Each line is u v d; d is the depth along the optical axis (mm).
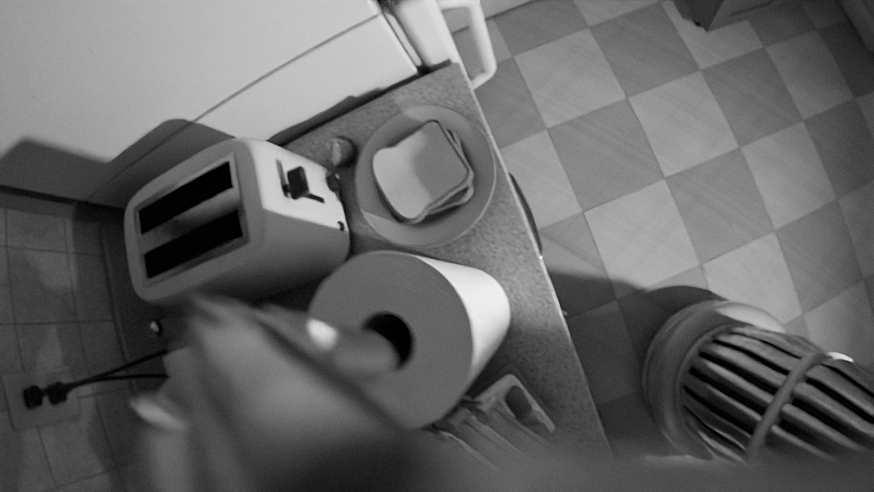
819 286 1198
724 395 791
